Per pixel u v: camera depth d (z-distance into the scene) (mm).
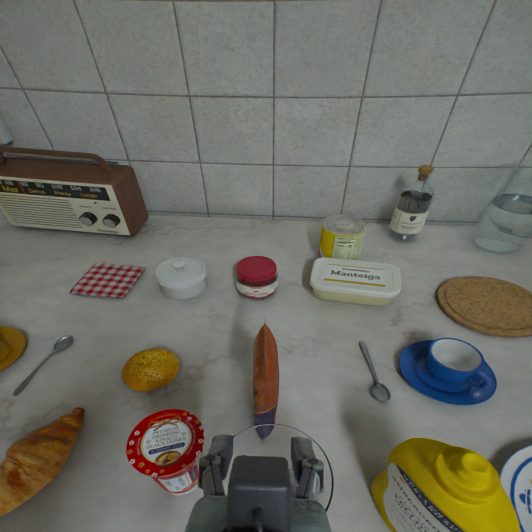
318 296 680
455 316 637
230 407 527
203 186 893
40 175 765
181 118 779
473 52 655
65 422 491
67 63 730
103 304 690
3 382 569
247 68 700
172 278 673
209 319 656
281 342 613
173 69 715
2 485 436
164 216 926
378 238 837
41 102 790
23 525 433
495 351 596
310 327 637
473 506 304
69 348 614
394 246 812
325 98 724
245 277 650
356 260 701
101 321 658
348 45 661
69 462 479
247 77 711
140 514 434
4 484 436
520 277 728
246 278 650
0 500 432
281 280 733
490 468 293
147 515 434
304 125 764
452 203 863
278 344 610
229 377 564
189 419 405
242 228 879
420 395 538
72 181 756
